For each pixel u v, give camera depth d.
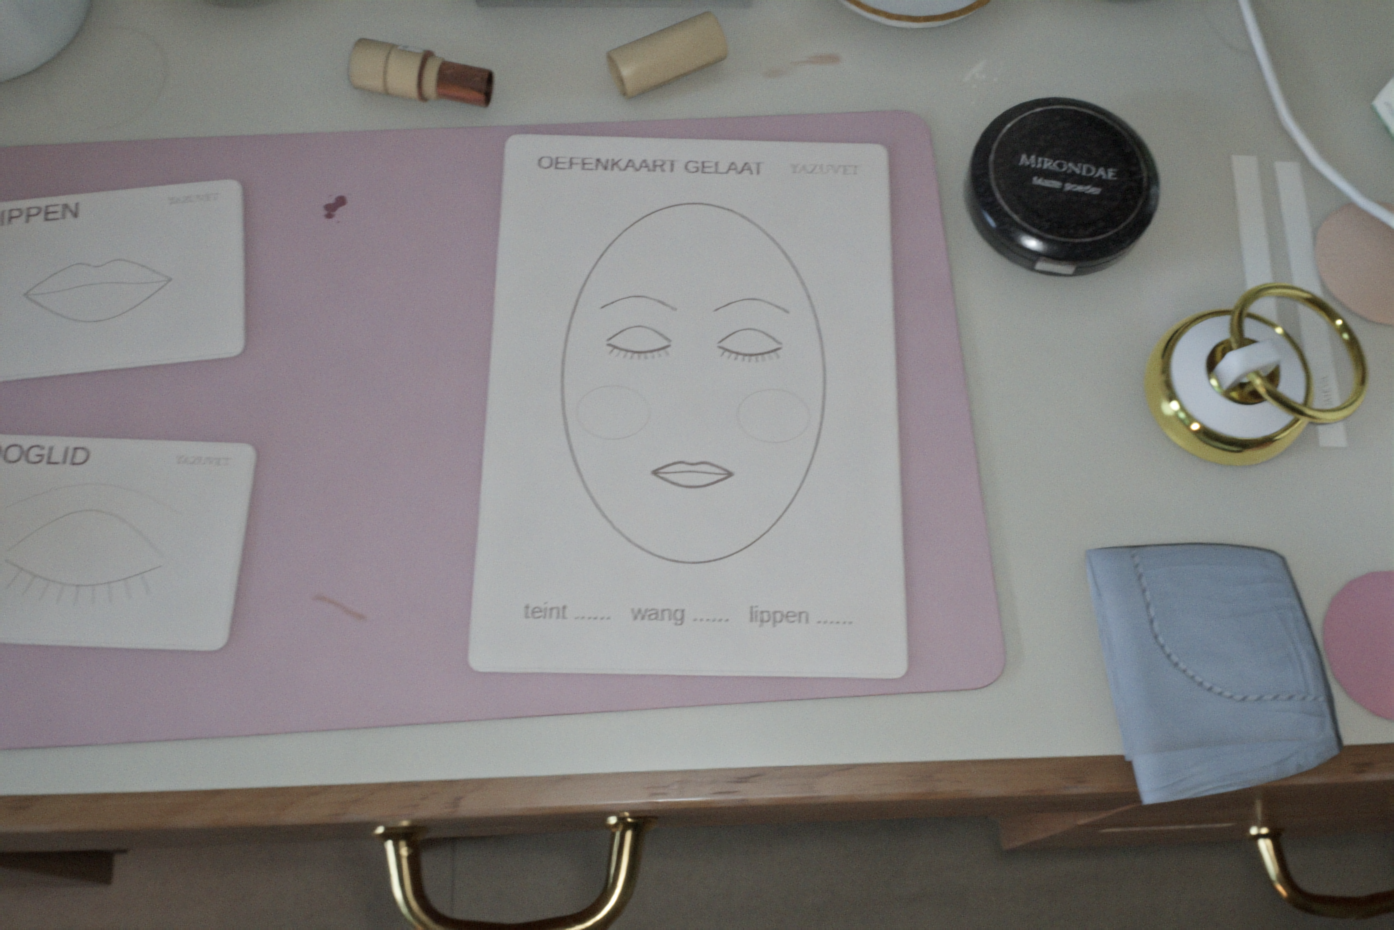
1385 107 0.549
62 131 0.535
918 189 0.535
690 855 1.180
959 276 0.525
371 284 0.514
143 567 0.472
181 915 1.150
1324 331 0.521
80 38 0.550
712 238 0.523
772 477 0.491
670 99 0.548
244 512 0.480
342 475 0.487
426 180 0.530
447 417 0.496
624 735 0.461
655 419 0.497
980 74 0.557
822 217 0.528
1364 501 0.498
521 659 0.465
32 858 0.653
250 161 0.530
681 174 0.533
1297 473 0.501
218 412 0.494
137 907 1.151
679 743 0.461
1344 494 0.499
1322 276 0.527
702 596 0.475
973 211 0.526
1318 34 0.569
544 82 0.549
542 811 0.454
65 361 0.498
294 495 0.484
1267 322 0.506
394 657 0.466
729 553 0.480
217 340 0.502
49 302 0.506
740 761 0.459
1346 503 0.498
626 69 0.532
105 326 0.503
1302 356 0.501
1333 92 0.559
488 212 0.526
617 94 0.548
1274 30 0.569
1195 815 0.605
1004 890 1.178
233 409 0.495
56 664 0.461
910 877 1.179
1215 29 0.568
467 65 0.533
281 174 0.529
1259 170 0.545
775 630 0.471
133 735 0.454
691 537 0.482
